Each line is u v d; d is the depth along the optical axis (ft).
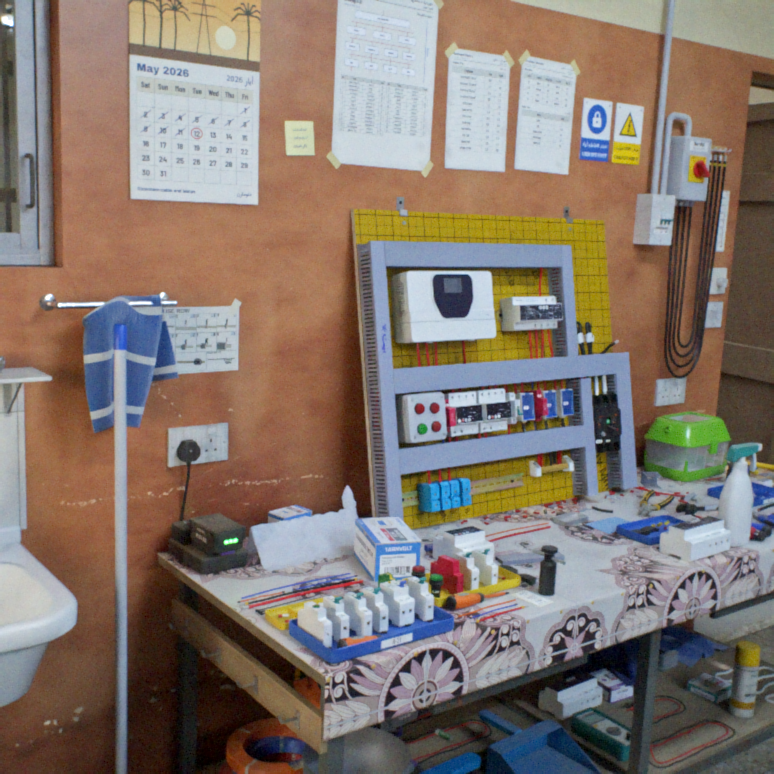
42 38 6.415
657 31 9.631
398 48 7.867
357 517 7.721
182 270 7.086
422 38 7.989
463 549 7.178
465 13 8.209
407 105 8.010
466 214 8.522
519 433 8.583
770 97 15.198
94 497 6.976
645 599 7.153
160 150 6.826
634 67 9.523
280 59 7.271
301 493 8.030
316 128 7.547
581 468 9.115
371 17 7.670
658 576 7.286
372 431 7.833
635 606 7.097
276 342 7.652
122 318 6.592
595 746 8.298
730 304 14.910
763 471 10.603
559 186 9.191
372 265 7.672
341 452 8.202
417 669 5.907
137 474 7.142
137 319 6.676
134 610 7.310
